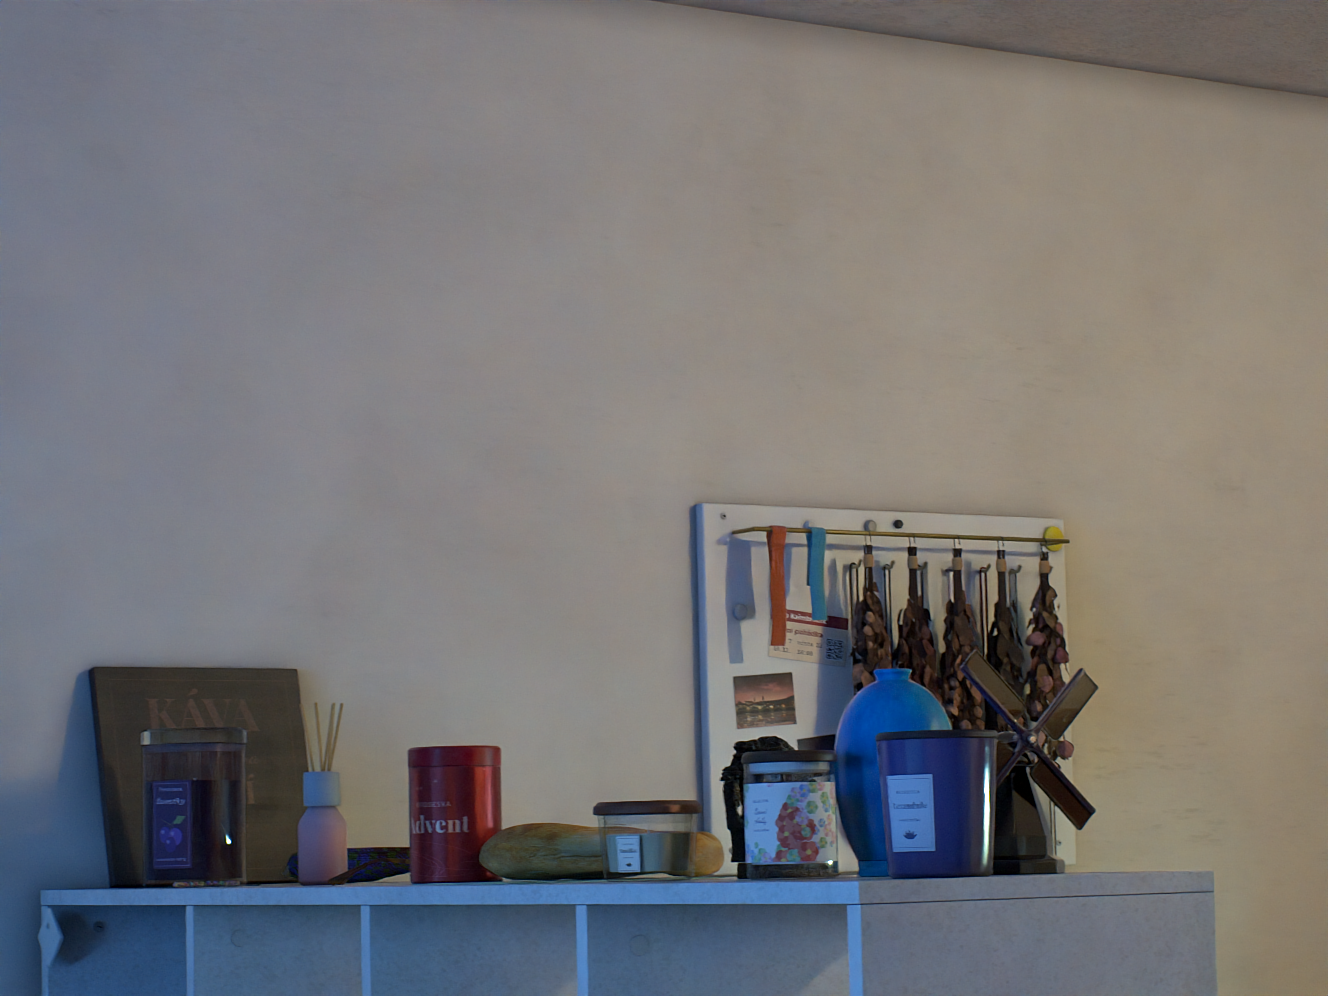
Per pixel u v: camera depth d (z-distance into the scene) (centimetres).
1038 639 429.4
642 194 412.0
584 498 402.7
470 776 304.7
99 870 363.3
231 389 378.1
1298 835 461.3
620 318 408.3
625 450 406.7
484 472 395.3
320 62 388.9
